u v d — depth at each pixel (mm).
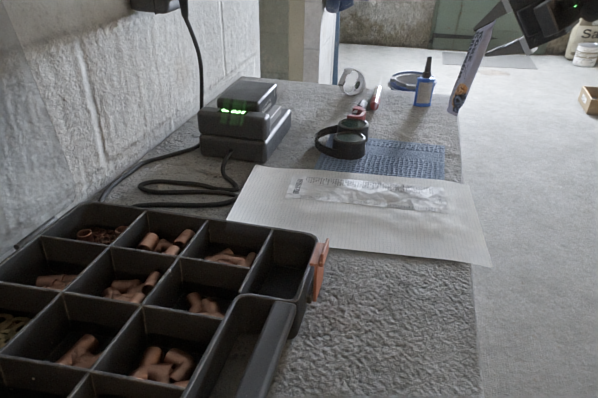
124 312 494
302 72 2399
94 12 730
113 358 449
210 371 445
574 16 680
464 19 4677
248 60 1379
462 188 815
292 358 501
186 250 566
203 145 885
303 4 2251
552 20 671
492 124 3206
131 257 566
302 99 1181
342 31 5001
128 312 492
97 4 734
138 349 491
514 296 1782
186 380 451
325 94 1217
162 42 920
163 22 915
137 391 416
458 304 576
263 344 443
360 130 938
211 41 1126
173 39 957
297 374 484
